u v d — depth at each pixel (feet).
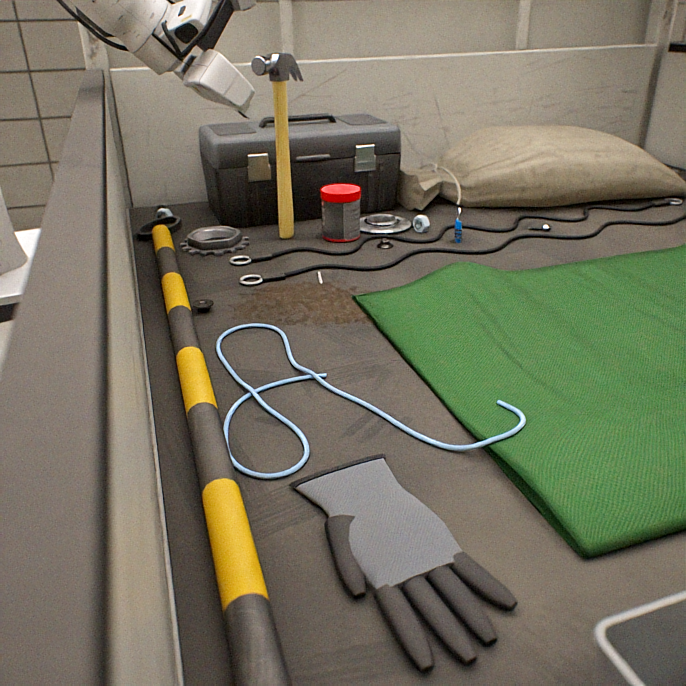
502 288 3.216
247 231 4.371
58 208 1.393
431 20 5.283
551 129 5.044
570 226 4.339
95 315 0.908
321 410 2.433
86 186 1.560
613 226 4.320
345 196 3.983
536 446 2.080
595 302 3.228
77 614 0.462
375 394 2.525
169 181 4.958
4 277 3.964
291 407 2.455
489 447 2.144
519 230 4.285
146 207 4.931
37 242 1.197
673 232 4.185
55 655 0.434
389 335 2.921
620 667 1.158
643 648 1.302
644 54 5.720
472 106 5.441
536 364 2.685
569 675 1.469
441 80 5.266
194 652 1.536
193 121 4.828
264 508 1.966
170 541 1.853
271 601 1.661
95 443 0.644
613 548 1.770
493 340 2.832
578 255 3.848
